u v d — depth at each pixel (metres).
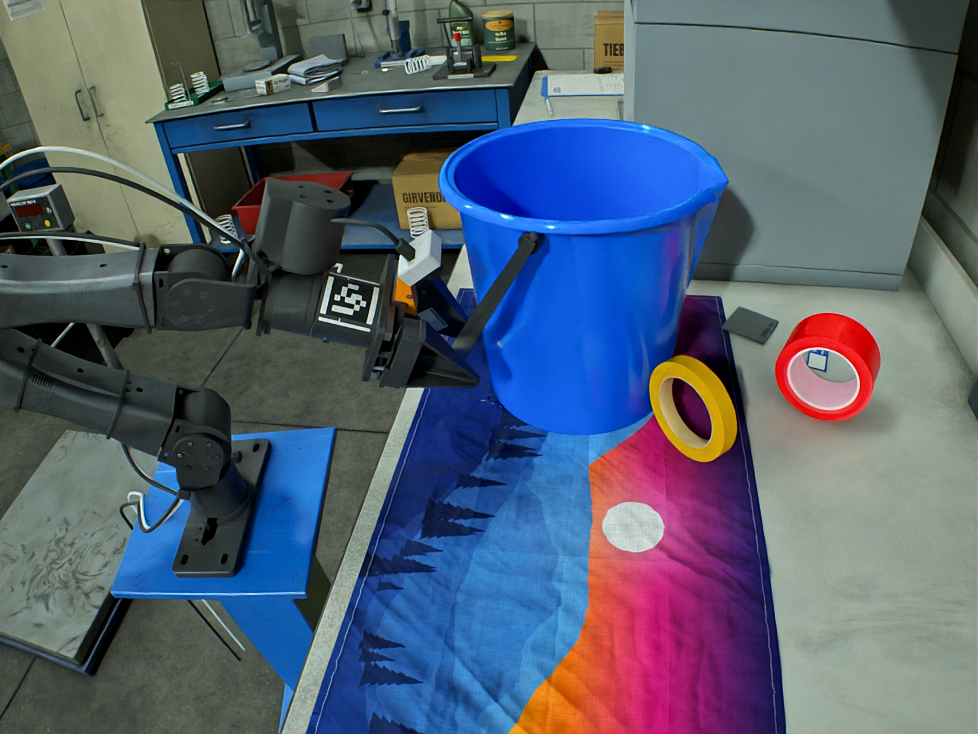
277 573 0.599
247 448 0.723
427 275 0.532
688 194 0.632
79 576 1.498
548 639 0.507
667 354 0.656
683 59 0.703
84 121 2.503
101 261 0.472
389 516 0.619
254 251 0.514
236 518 0.643
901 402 0.678
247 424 2.062
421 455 0.679
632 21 1.198
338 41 2.409
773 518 0.579
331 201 0.501
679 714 0.444
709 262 0.880
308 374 2.241
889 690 0.431
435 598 0.545
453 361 0.561
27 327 2.058
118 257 0.480
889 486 0.589
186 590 0.585
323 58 2.322
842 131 0.718
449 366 0.585
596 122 0.686
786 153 0.754
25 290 0.425
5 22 2.188
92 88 2.369
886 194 0.758
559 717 0.453
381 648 0.510
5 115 3.018
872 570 0.519
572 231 0.494
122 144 2.568
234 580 0.594
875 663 0.451
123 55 2.273
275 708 1.311
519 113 1.553
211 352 2.399
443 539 0.593
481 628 0.519
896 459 0.615
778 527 0.570
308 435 0.747
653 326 0.601
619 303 0.562
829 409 0.656
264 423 2.061
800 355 0.691
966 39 0.705
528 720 0.453
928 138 0.694
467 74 2.059
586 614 0.522
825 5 0.622
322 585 0.829
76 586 1.472
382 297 0.544
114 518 1.655
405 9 2.482
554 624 0.517
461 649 0.505
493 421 0.711
